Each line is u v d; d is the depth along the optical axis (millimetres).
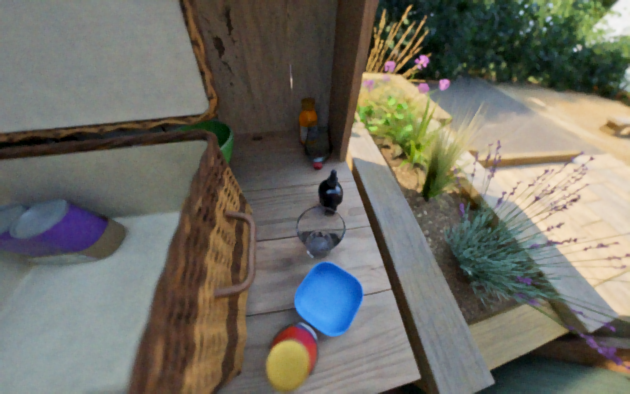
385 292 308
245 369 227
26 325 218
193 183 175
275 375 135
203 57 205
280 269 323
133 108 217
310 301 287
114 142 218
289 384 132
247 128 564
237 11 329
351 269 331
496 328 405
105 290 260
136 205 325
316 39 398
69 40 164
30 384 183
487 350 376
